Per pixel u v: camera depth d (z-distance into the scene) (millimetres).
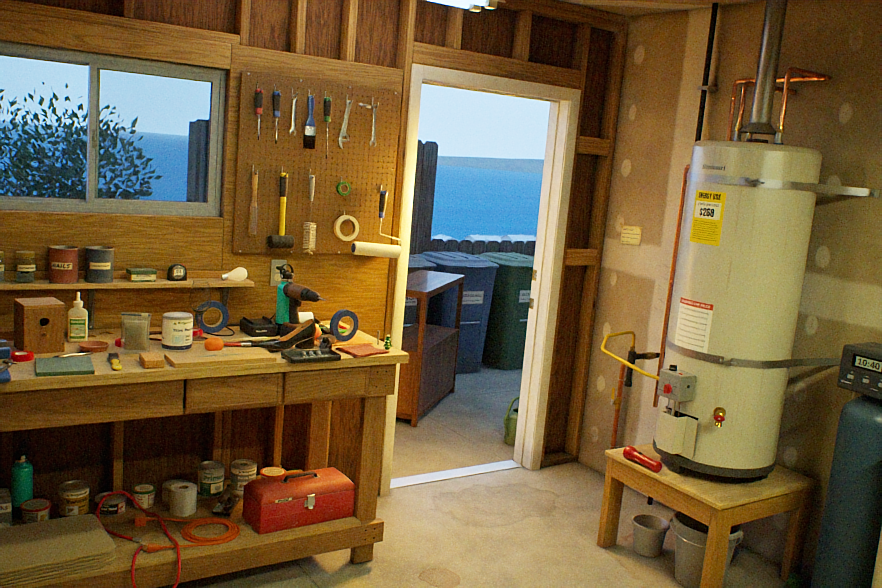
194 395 2874
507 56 4193
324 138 3614
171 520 3238
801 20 3624
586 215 4679
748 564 3738
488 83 4040
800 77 3575
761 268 3259
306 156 3583
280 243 3520
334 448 4058
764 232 3236
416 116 3857
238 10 3383
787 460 3723
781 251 3258
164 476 3614
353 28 3632
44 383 2580
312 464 3809
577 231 4664
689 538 3427
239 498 3452
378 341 3409
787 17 3681
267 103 3472
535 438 4642
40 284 3012
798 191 3233
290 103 3501
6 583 2659
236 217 3464
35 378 2564
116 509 3231
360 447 3366
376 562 3465
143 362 2789
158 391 2821
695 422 3399
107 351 2948
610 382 4641
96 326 3259
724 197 3276
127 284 3179
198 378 2875
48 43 2989
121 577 2867
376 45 3791
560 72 4282
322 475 3401
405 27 3778
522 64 4143
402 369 5212
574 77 4338
